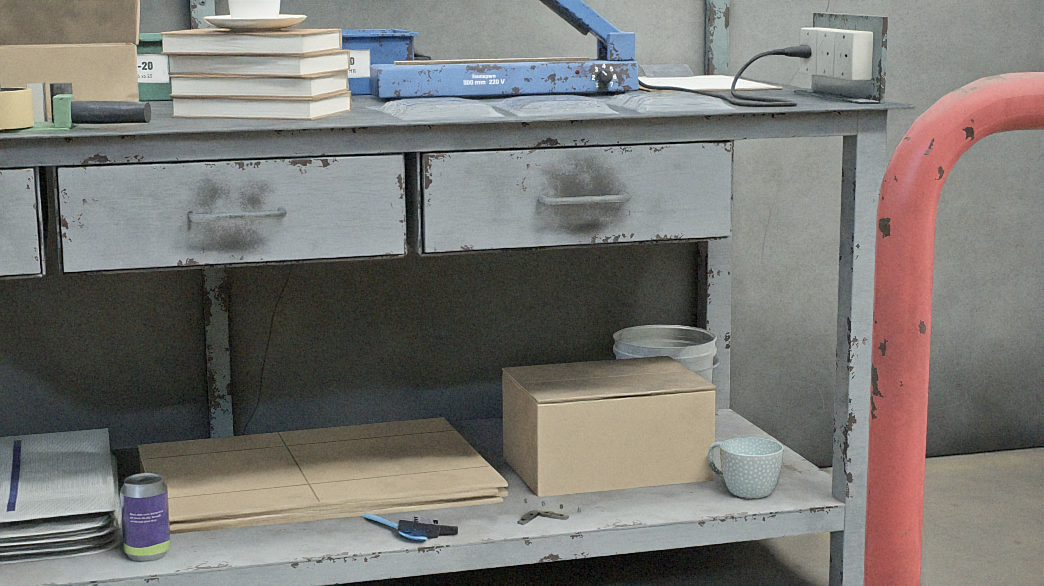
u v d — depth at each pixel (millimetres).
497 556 2421
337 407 3041
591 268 3122
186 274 2921
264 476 2624
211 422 2955
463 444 2790
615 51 2652
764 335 3245
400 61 2596
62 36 2312
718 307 3086
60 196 2159
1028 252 3368
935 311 3336
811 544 2901
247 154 2213
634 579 2744
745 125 2396
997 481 3243
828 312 3272
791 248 3224
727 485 2599
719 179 2401
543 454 2594
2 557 2351
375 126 2222
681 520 2493
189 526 2448
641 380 2690
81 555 2362
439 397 3090
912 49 3212
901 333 733
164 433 2964
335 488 2562
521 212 2331
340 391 3037
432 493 2552
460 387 3097
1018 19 3261
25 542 2328
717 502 2574
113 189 2175
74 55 2331
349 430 2879
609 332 3156
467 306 3070
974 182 3304
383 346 3042
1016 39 3268
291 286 2975
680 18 3074
